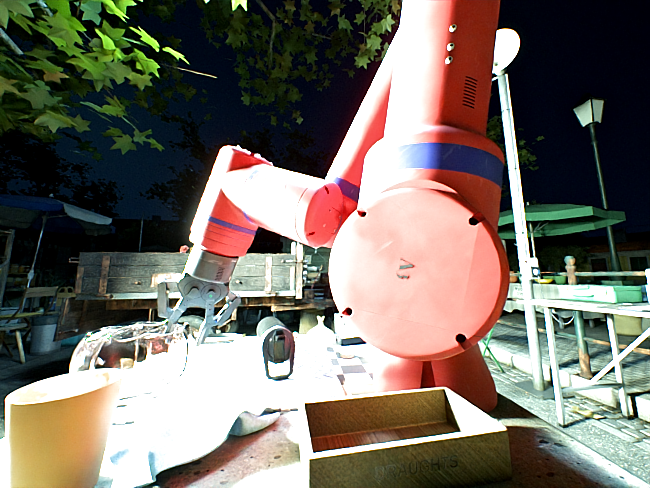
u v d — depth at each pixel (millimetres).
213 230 390
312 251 8790
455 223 214
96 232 4923
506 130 2386
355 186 466
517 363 2540
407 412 323
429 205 224
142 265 2282
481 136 238
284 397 400
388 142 262
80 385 268
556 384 1583
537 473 249
